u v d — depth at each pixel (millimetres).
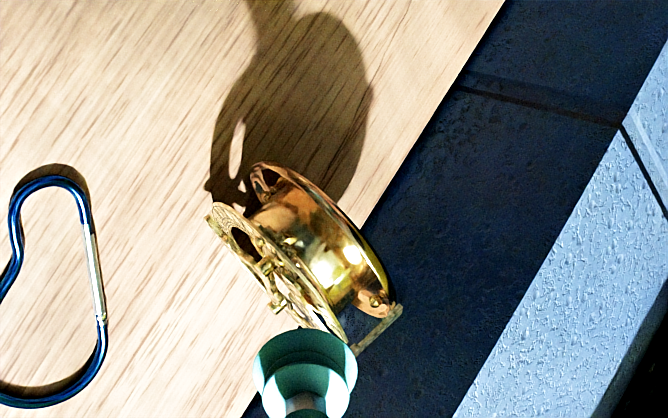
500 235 342
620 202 353
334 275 288
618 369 401
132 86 285
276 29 319
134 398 323
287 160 341
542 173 346
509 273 331
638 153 352
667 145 369
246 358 357
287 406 239
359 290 302
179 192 311
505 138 366
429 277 352
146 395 327
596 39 365
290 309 326
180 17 290
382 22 354
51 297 287
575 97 356
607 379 396
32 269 279
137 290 310
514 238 338
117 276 303
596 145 337
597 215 343
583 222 336
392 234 375
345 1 337
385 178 383
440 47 382
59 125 271
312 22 329
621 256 368
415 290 352
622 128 337
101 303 295
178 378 335
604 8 371
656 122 356
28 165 268
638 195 363
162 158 301
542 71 374
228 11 302
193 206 317
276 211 294
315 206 291
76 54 268
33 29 255
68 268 288
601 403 399
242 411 365
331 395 245
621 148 341
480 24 397
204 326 337
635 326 400
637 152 351
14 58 254
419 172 385
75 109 273
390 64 364
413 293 352
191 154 309
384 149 377
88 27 268
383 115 370
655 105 351
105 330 299
